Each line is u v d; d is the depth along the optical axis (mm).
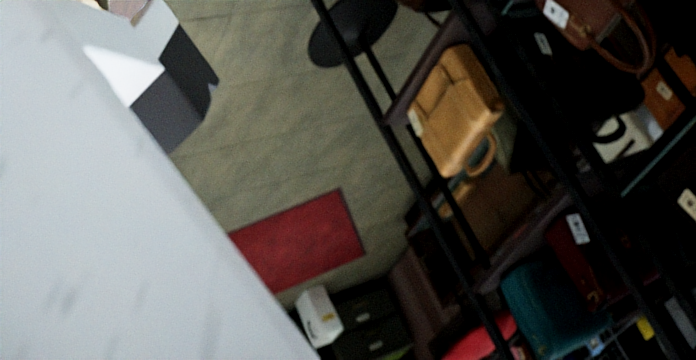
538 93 2072
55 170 63
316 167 3742
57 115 67
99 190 66
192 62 120
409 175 2202
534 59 1835
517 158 2254
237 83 2961
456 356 2293
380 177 4167
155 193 73
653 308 1630
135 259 65
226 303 72
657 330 1616
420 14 3208
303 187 3830
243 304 74
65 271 58
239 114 3117
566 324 1931
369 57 2957
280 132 3360
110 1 829
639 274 1806
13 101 64
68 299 57
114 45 102
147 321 62
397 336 5066
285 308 4923
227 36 2737
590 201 1752
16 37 69
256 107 3137
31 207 59
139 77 109
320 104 3347
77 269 59
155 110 114
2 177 58
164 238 70
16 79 66
